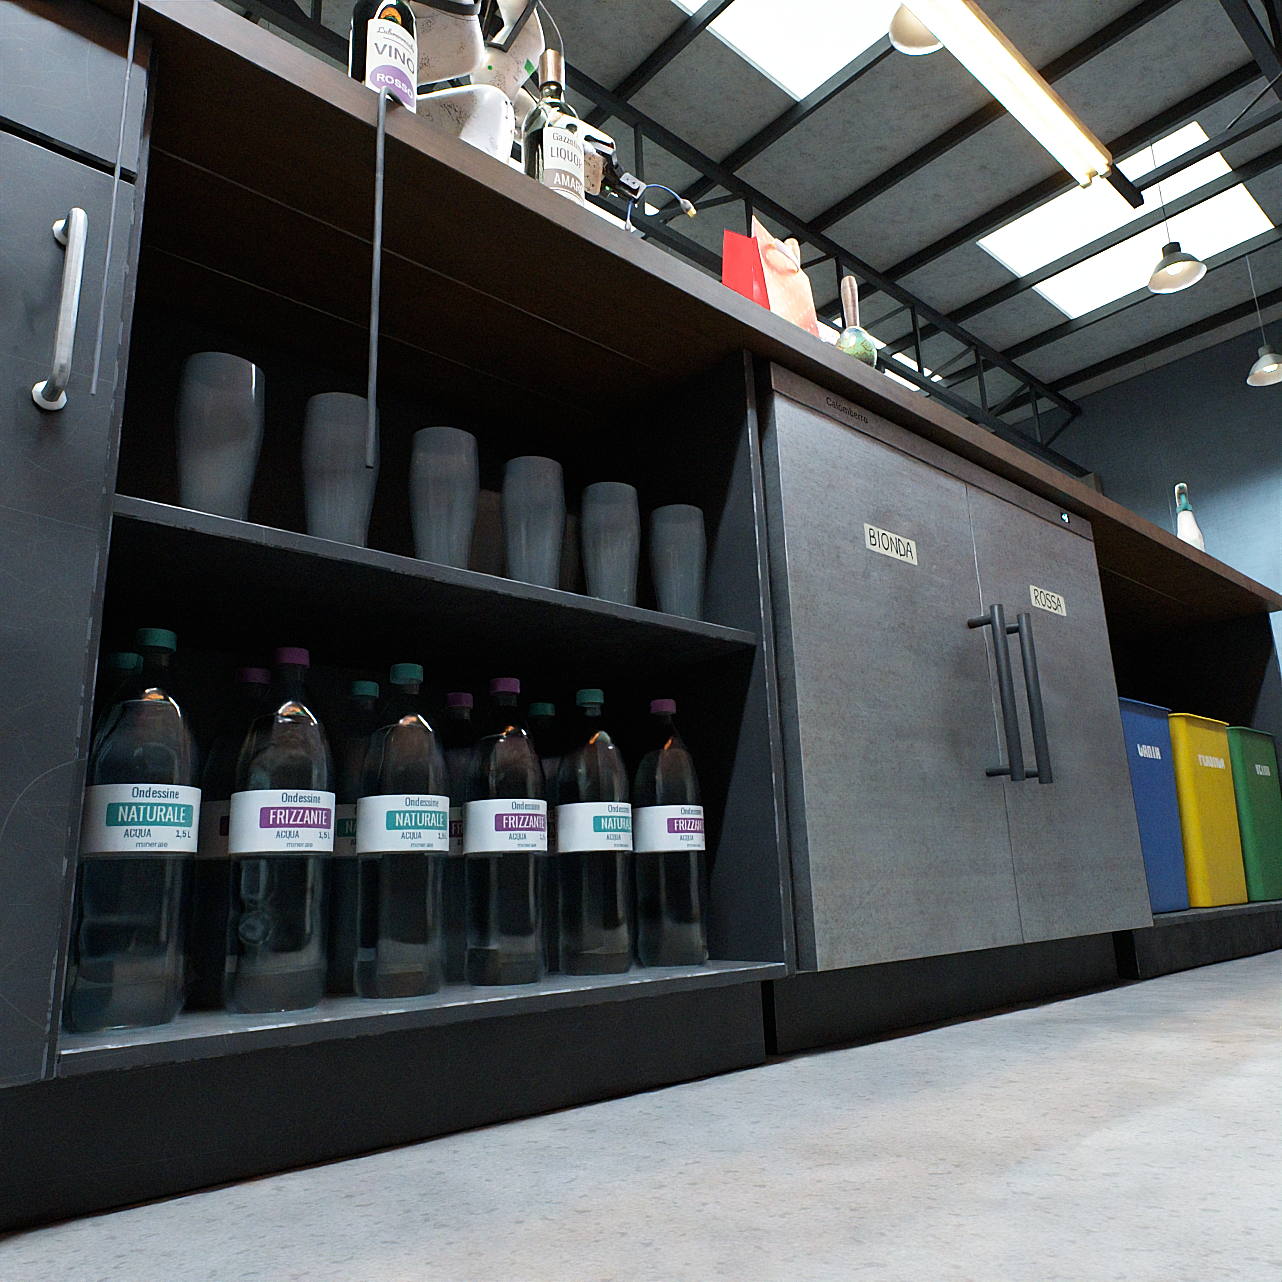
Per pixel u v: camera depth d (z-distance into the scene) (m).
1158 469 12.930
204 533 0.824
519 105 1.594
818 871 1.238
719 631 1.240
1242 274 11.131
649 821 1.175
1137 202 3.606
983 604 1.686
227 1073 0.776
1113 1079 1.015
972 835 1.507
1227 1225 0.590
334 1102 0.828
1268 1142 0.763
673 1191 0.697
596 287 1.231
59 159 0.769
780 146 8.932
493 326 1.307
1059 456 12.956
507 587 1.025
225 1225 0.660
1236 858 2.447
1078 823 1.761
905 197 9.663
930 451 1.669
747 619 1.306
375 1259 0.587
